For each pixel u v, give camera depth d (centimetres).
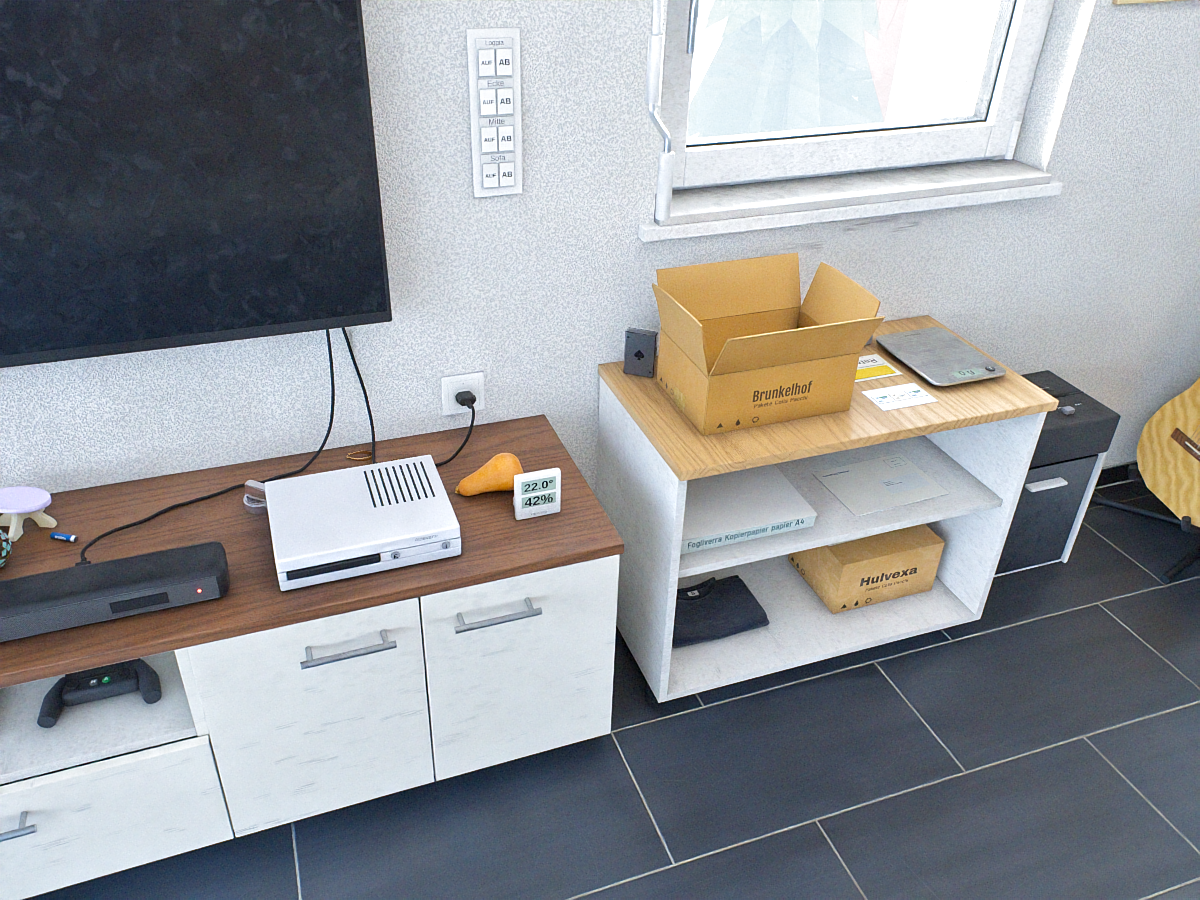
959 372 191.6
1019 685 209.0
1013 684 209.2
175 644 141.3
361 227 156.5
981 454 206.6
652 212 181.7
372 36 149.7
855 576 211.5
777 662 202.9
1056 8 200.3
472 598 156.9
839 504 199.5
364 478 164.3
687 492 195.0
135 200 143.2
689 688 196.1
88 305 148.5
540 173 170.2
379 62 152.0
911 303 215.5
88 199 141.1
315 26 139.5
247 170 146.3
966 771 189.6
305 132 146.3
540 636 166.7
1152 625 226.2
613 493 200.0
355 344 174.7
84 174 139.2
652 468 176.5
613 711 199.3
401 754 169.8
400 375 181.0
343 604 148.1
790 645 207.2
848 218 194.1
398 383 181.7
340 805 171.0
